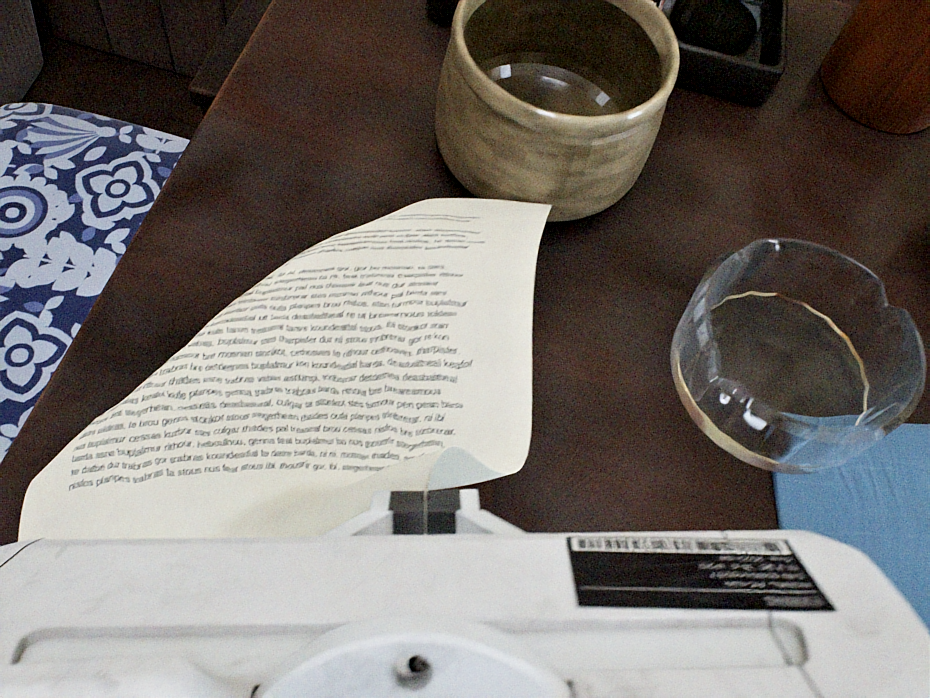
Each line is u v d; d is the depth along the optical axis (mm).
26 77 1318
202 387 340
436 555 181
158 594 166
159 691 122
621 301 433
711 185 481
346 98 477
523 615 159
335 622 157
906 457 406
